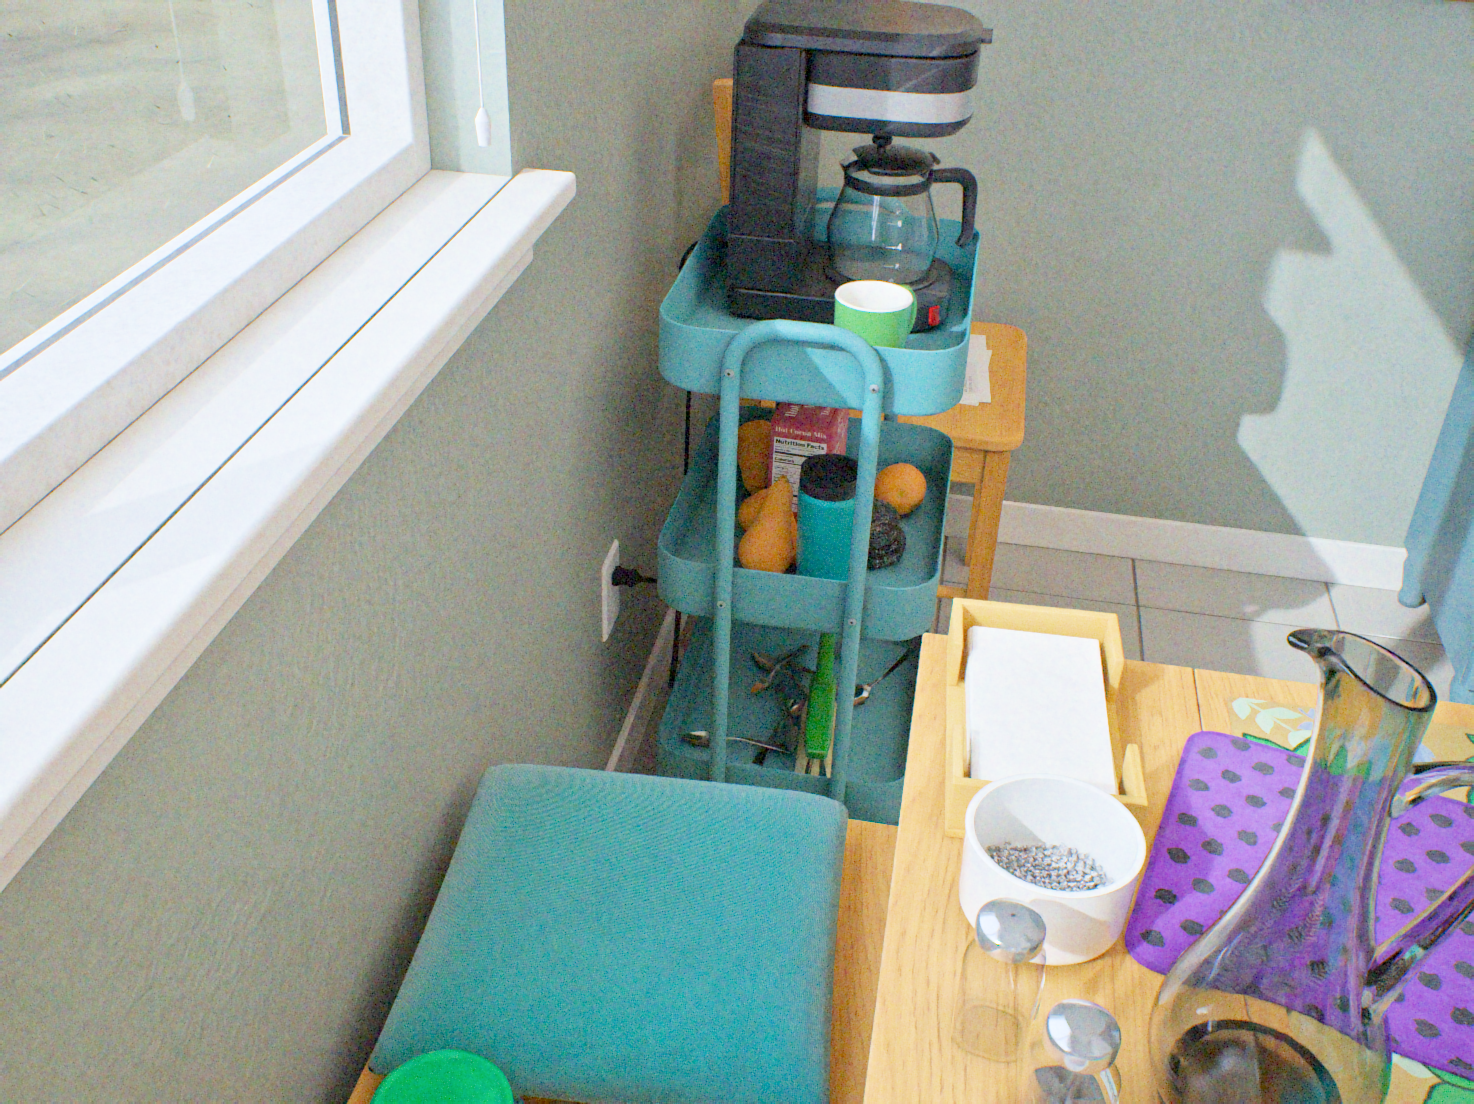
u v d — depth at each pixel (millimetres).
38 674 647
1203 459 2489
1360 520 2494
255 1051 956
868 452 1510
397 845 1179
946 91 1524
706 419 2413
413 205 1183
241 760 883
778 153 1583
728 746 1936
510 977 1058
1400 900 870
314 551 950
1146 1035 783
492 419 1285
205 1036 882
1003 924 730
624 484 1852
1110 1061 674
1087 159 2261
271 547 778
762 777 1798
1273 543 2534
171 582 711
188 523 758
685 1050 1020
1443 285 2262
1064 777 860
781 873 1157
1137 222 2298
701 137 2069
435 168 1262
